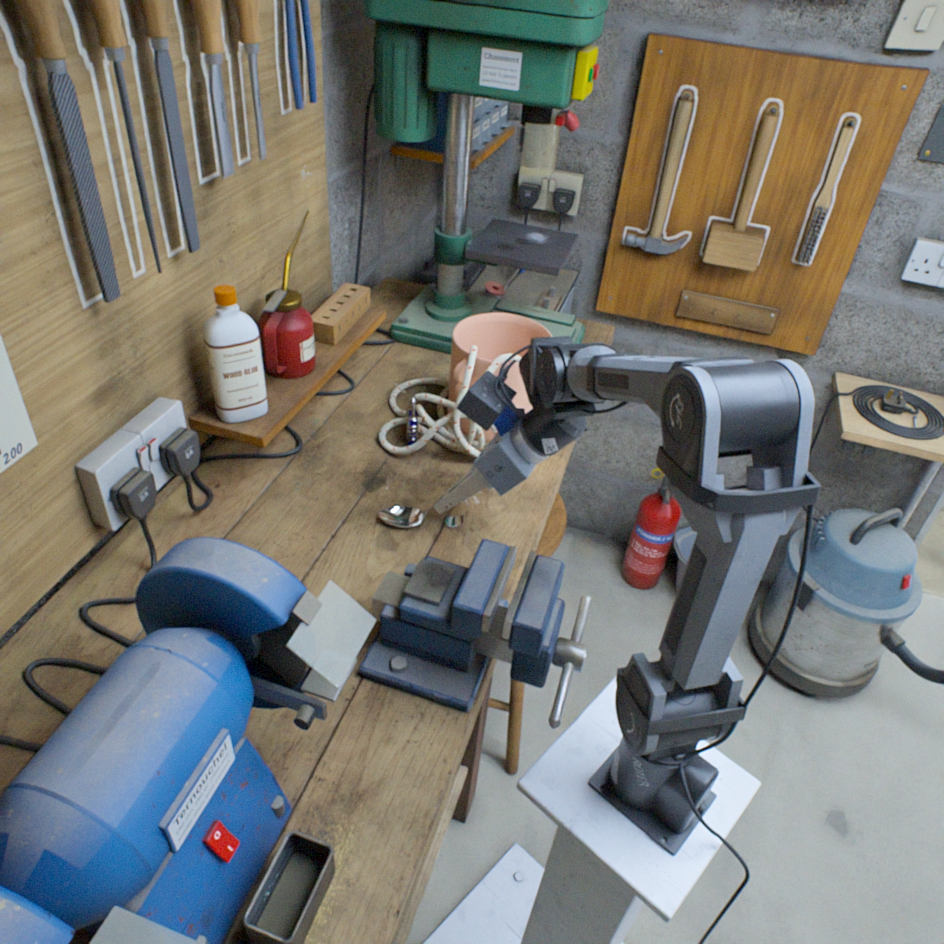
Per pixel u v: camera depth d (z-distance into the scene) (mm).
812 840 1563
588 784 714
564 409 787
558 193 1657
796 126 1450
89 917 460
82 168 645
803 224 1550
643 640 1958
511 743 1576
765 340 1720
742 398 481
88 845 450
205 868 562
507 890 1436
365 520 965
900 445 1518
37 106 614
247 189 941
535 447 831
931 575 2229
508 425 851
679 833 675
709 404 474
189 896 546
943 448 1518
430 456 1082
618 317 1837
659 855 666
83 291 719
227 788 591
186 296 876
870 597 1650
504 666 1860
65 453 751
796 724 1788
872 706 1842
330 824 657
